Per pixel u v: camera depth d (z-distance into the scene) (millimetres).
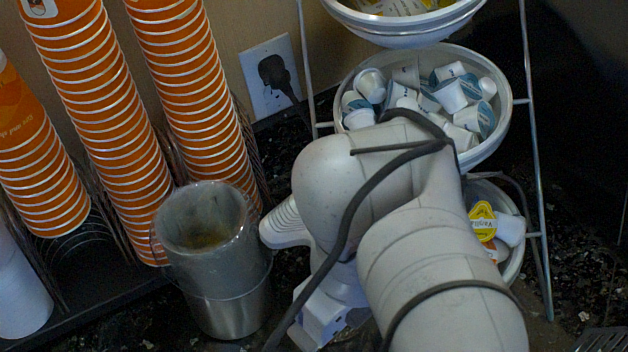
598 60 969
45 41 897
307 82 1051
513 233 1018
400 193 541
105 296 1154
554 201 1190
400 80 1056
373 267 483
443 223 483
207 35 984
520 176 1226
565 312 1080
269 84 1185
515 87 1177
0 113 917
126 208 1086
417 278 454
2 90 907
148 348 1134
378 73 1038
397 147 537
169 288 1190
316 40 1186
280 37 1148
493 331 418
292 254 1197
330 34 1190
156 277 1163
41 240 1167
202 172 1105
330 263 527
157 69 987
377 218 544
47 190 1001
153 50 964
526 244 1152
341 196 535
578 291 1096
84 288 1167
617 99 968
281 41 1152
